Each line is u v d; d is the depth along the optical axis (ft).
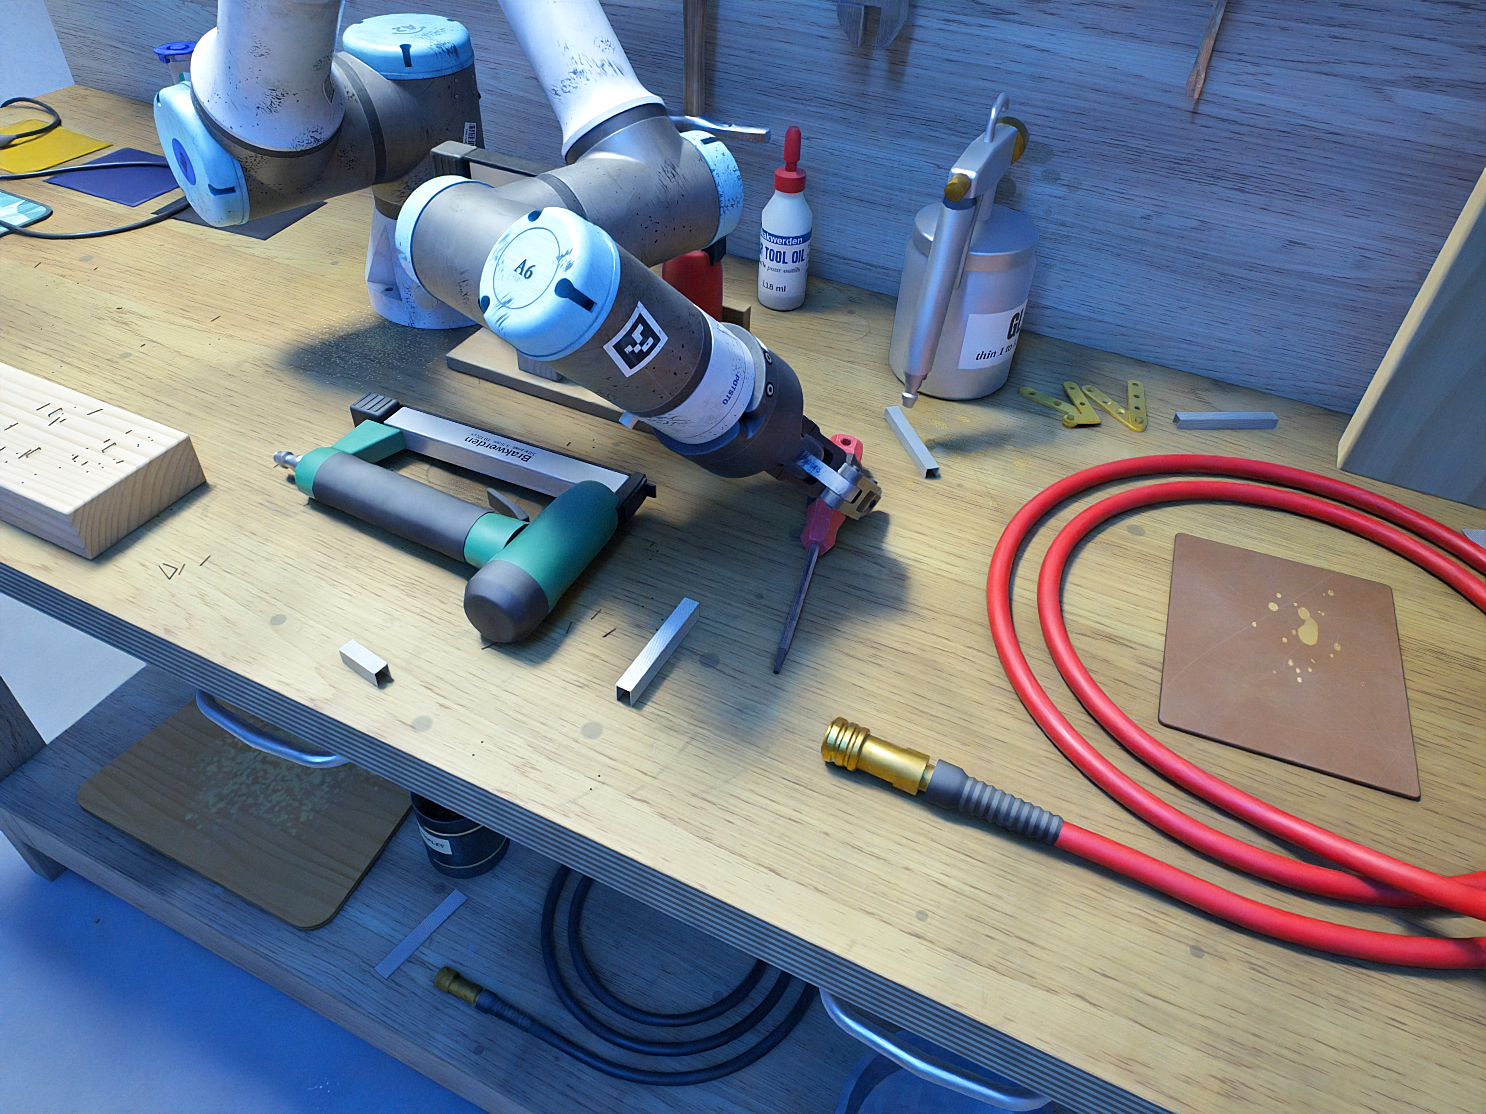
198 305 2.763
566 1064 3.517
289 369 2.553
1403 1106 1.364
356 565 2.046
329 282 2.884
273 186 2.249
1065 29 2.356
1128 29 2.301
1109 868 1.586
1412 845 1.663
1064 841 1.594
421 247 1.660
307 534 2.108
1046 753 1.770
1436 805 1.722
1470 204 1.005
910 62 2.549
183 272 2.893
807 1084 3.500
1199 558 2.147
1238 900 1.529
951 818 1.666
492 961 3.773
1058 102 2.455
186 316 2.719
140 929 4.530
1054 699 1.860
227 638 1.890
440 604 1.976
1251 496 2.281
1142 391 2.599
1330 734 1.812
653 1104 3.433
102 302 2.755
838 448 2.006
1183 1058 1.398
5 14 3.974
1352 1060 1.405
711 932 1.624
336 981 3.696
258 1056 4.157
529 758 1.720
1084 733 1.806
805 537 2.095
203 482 2.217
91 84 3.905
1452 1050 1.421
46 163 3.385
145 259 2.940
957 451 2.410
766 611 1.996
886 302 2.926
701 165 1.832
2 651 5.671
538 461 2.161
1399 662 1.948
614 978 3.744
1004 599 1.989
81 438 2.112
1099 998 1.455
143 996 4.315
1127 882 1.593
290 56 1.937
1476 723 1.858
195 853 4.004
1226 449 2.459
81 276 2.854
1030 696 1.816
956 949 1.501
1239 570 2.124
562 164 3.183
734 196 1.884
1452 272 1.018
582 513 1.985
